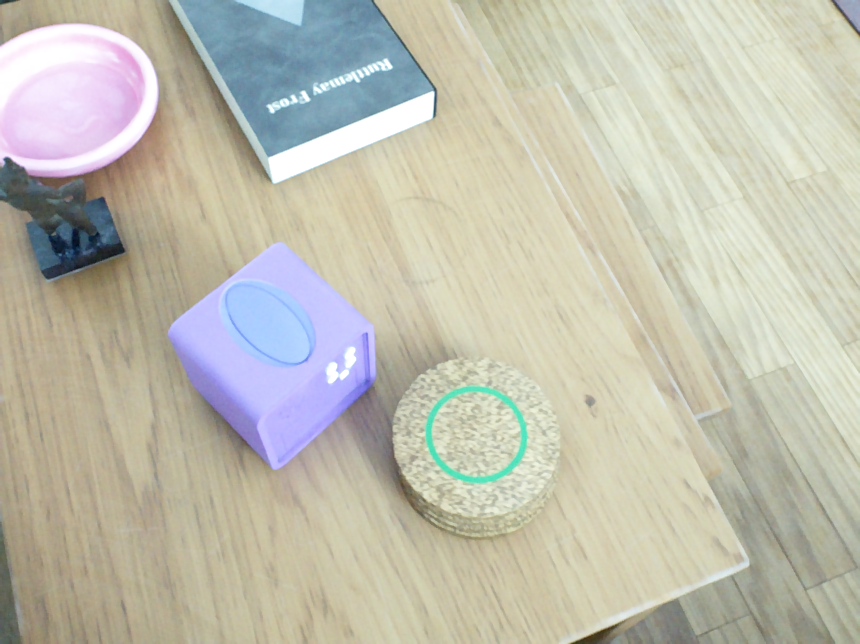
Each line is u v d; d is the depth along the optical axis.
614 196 0.740
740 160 1.282
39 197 0.513
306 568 0.484
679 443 0.525
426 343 0.549
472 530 0.487
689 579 0.488
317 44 0.622
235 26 0.627
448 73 0.651
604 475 0.514
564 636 0.472
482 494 0.482
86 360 0.536
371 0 0.648
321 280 0.479
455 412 0.503
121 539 0.488
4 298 0.553
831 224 1.235
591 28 1.392
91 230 0.554
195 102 0.630
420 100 0.607
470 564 0.488
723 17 1.413
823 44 1.393
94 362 0.536
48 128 0.604
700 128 1.307
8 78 0.616
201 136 0.617
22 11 0.665
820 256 1.211
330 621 0.472
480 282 0.570
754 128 1.310
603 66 1.356
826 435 1.090
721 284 1.184
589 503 0.506
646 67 1.358
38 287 0.558
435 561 0.488
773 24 1.409
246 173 0.604
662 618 0.983
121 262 0.568
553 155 0.758
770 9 1.424
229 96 0.610
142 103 0.590
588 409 0.533
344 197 0.597
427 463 0.489
